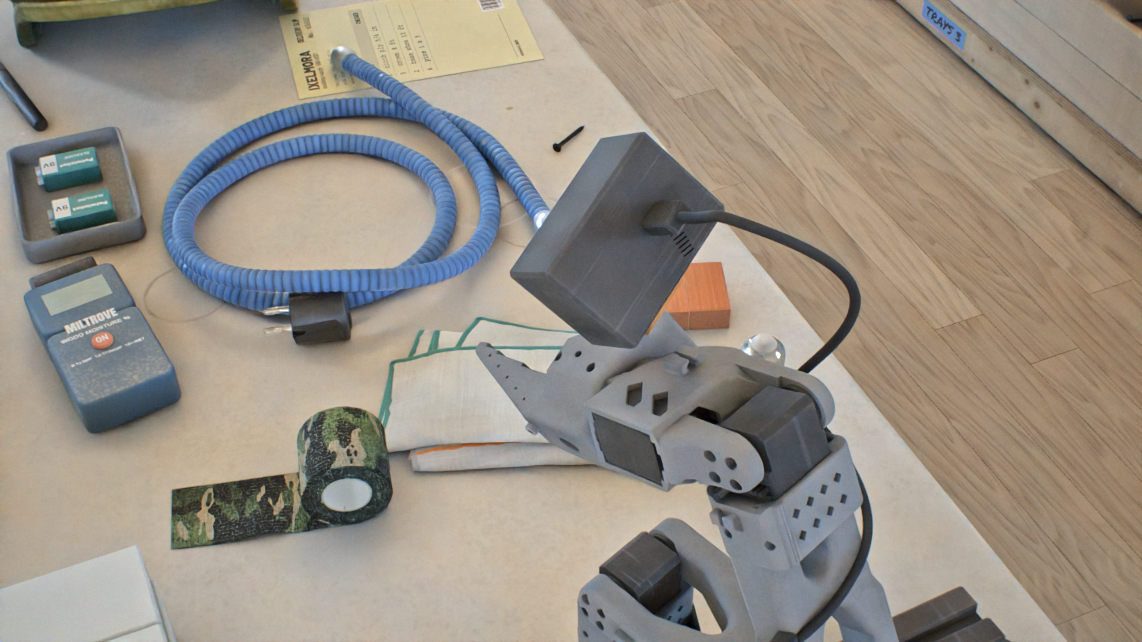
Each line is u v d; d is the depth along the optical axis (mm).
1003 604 870
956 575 886
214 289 1068
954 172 2404
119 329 1008
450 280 1089
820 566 582
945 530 911
